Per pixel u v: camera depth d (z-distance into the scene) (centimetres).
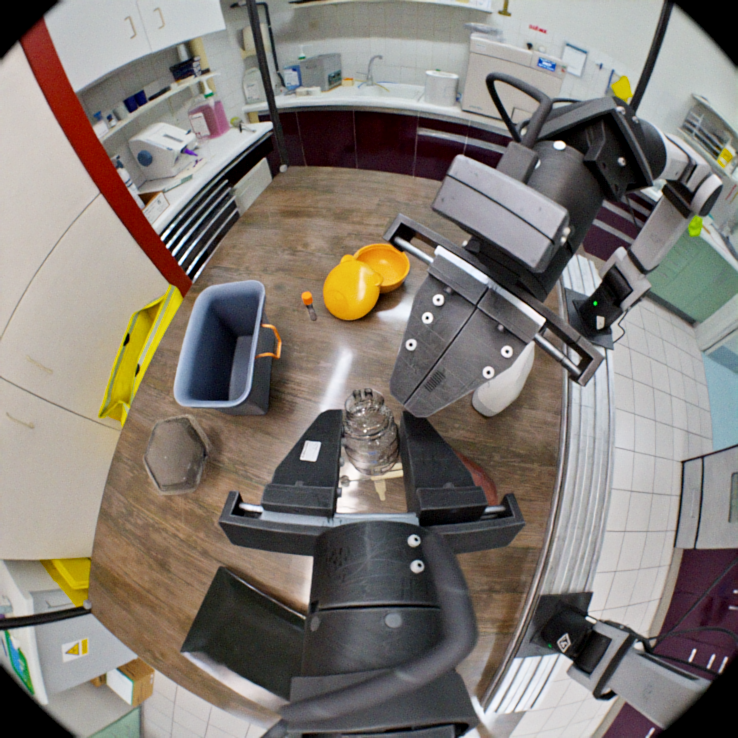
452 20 84.9
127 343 72.2
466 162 7.5
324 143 159.3
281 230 69.1
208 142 110.1
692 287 124.3
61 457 54.8
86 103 44.6
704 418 119.6
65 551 49.3
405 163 160.4
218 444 47.4
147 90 68.6
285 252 65.5
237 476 45.0
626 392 135.4
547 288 13.3
